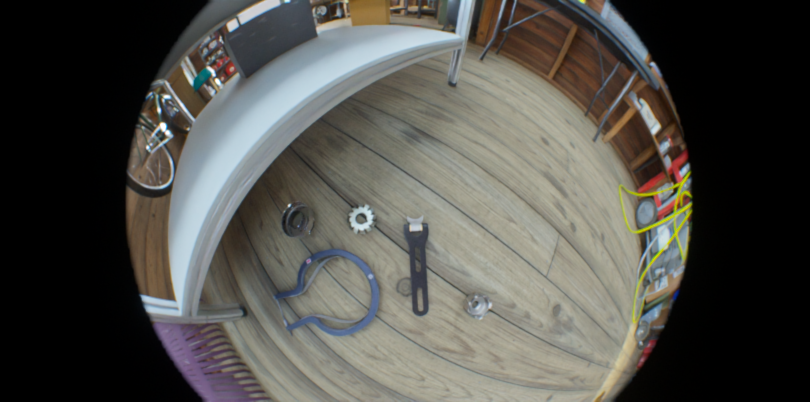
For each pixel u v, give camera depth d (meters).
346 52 0.241
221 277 0.251
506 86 0.612
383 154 0.408
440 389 0.198
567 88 0.736
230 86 0.346
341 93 0.218
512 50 0.845
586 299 0.247
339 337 0.247
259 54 0.272
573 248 0.320
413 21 1.517
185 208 0.100
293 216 0.306
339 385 0.191
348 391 0.186
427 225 0.324
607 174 0.452
